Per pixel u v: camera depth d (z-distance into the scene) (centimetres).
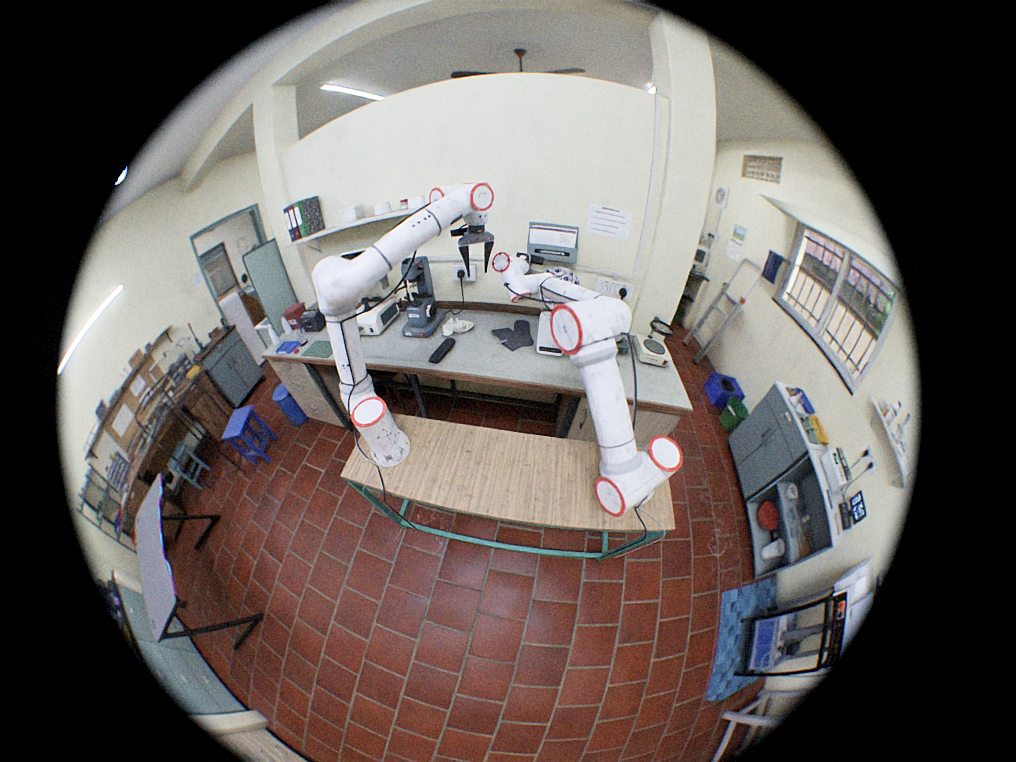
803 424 70.7
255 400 210.7
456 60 65.5
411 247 46.9
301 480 150.5
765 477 98.0
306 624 82.9
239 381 193.2
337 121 53.4
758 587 70.6
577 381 97.0
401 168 80.4
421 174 83.0
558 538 127.4
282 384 166.3
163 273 68.5
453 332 122.7
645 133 45.9
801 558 44.7
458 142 69.0
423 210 45.1
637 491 51.2
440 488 74.9
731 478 135.3
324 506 138.8
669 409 87.8
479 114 56.7
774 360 122.9
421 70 75.1
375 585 108.2
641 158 56.4
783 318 104.6
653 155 52.2
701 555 104.0
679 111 27.6
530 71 85.3
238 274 395.2
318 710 39.9
